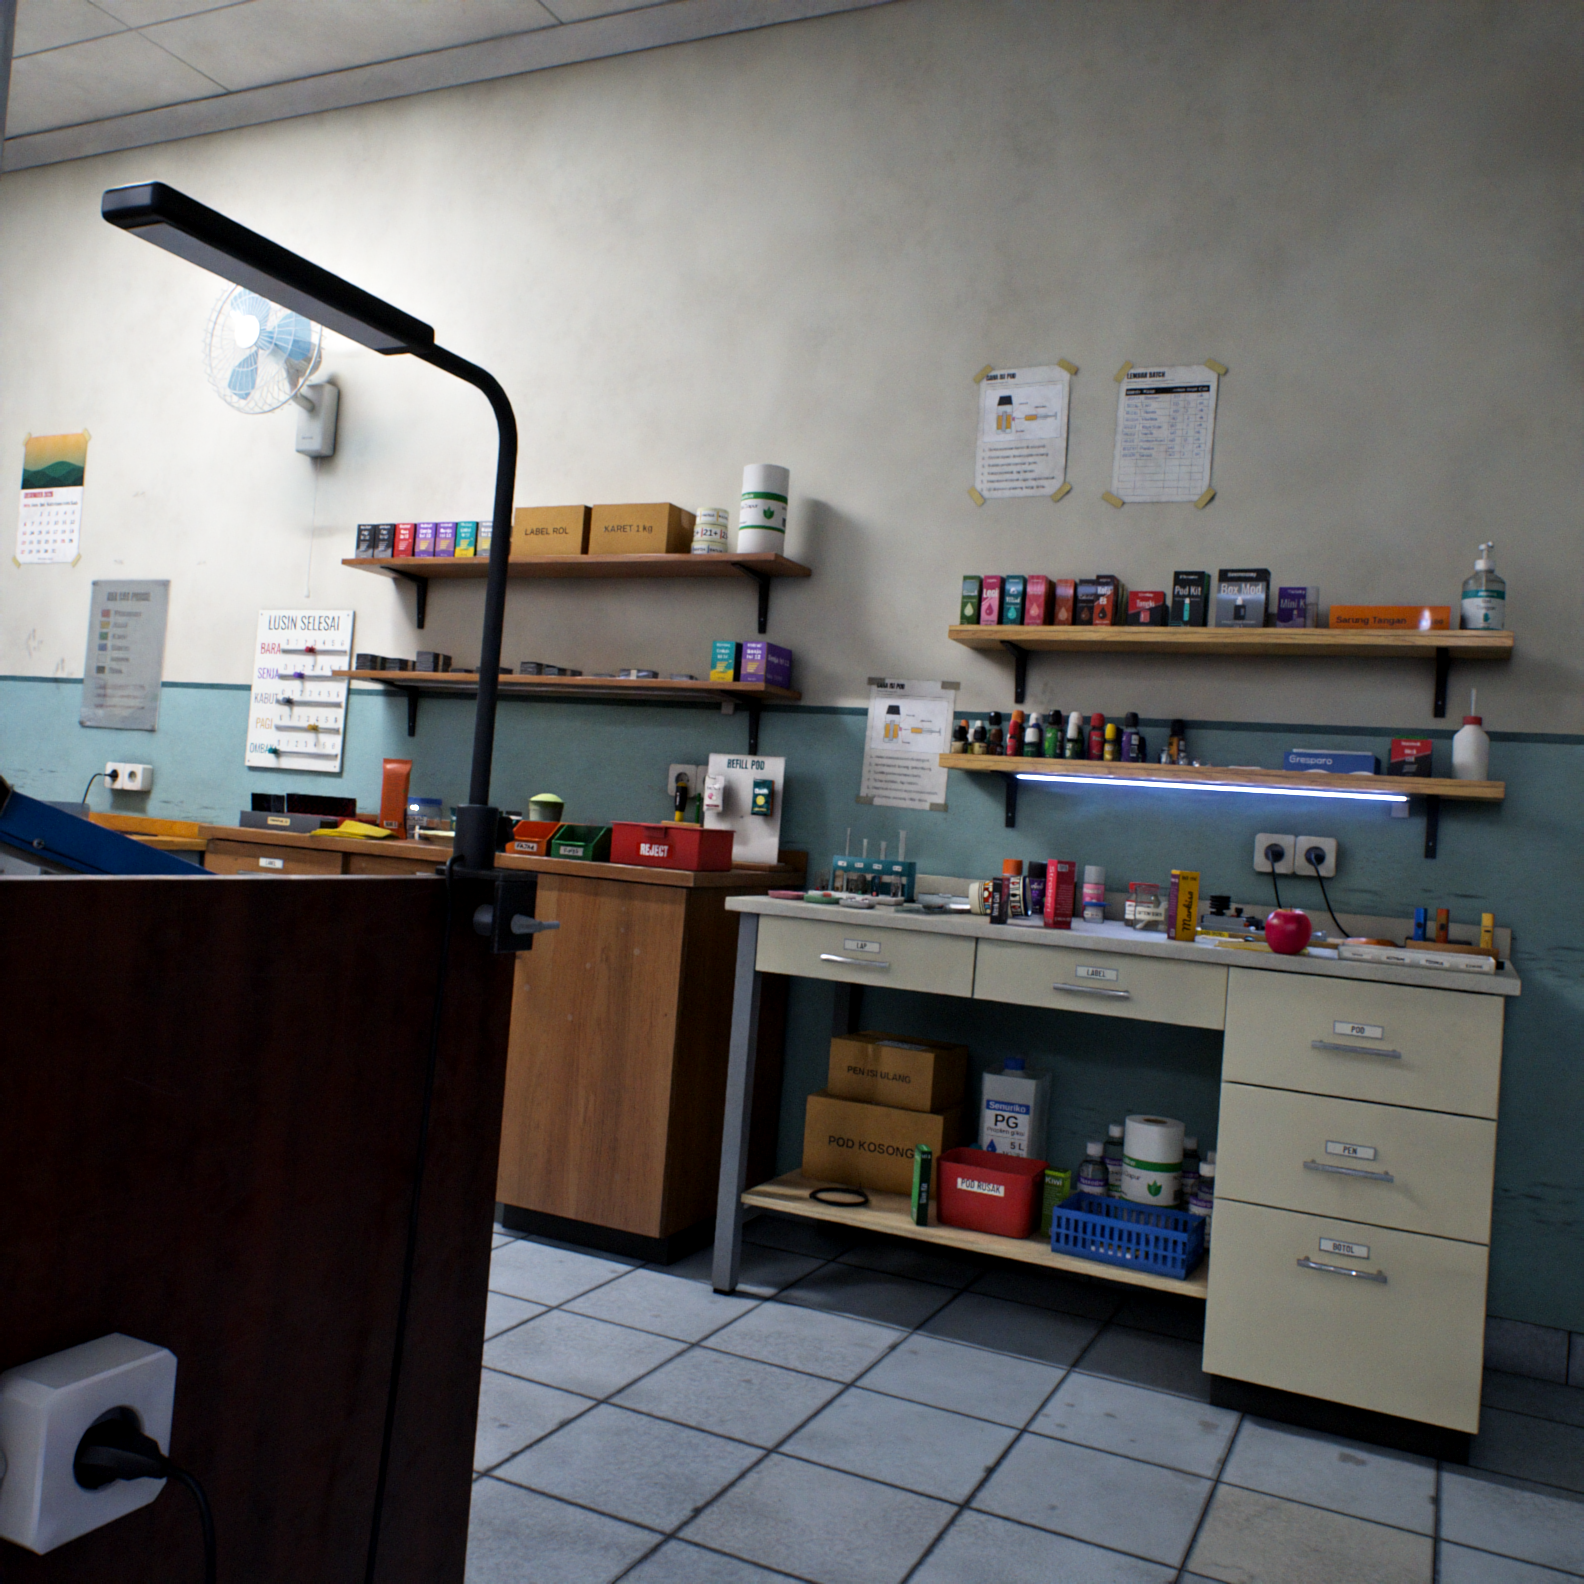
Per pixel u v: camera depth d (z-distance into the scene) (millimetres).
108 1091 737
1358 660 2876
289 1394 867
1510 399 2786
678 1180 2929
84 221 4613
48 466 4611
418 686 3905
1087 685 3110
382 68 4026
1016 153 3256
